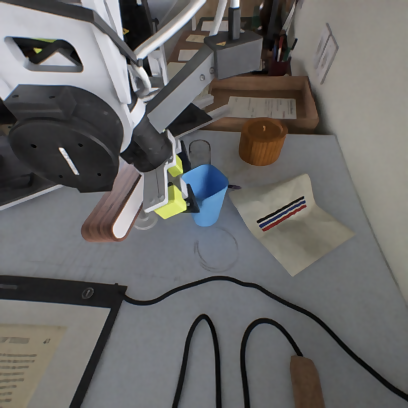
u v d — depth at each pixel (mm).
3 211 413
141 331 285
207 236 366
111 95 158
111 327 287
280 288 312
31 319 297
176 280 322
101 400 252
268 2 1210
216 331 282
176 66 1101
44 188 412
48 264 347
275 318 290
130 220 299
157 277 326
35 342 281
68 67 152
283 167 467
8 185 403
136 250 354
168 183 253
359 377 258
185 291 312
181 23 176
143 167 241
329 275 323
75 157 144
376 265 332
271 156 454
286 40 1289
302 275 323
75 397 251
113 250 356
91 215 296
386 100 383
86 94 153
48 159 144
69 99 134
